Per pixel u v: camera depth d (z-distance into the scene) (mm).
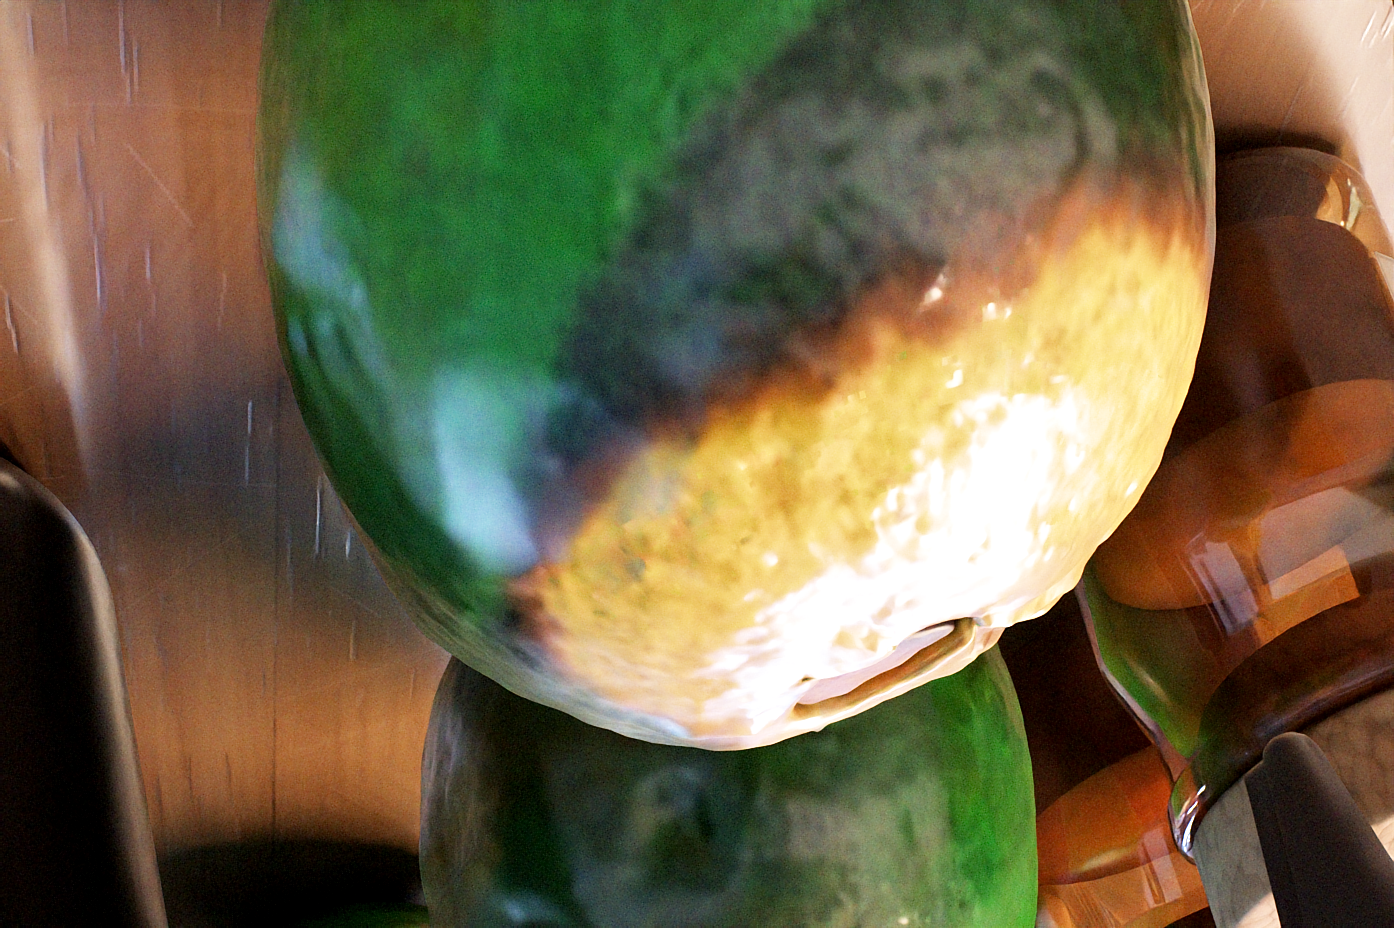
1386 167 318
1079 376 180
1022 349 177
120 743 266
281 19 193
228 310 269
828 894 276
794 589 181
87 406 274
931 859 283
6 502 262
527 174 173
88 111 238
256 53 239
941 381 174
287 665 332
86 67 233
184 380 276
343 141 183
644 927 277
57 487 284
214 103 243
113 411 277
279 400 285
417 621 206
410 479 186
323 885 389
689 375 172
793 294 171
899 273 171
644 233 170
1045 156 175
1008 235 174
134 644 316
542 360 174
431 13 178
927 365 174
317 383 194
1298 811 102
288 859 378
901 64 171
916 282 172
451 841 297
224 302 268
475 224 175
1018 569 188
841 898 277
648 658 186
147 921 257
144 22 231
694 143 170
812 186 170
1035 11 176
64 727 255
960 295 173
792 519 176
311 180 186
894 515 178
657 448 174
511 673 198
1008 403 177
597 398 174
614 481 176
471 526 184
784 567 179
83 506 289
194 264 261
